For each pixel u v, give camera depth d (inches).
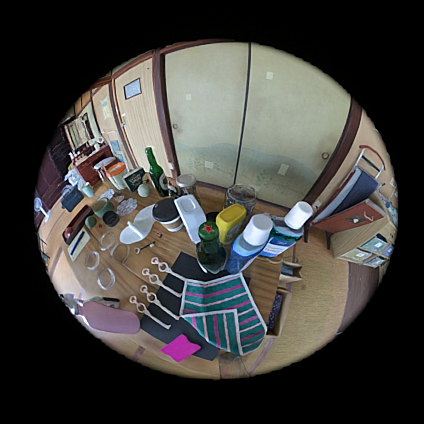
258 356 15.45
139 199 18.64
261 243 7.01
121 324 4.95
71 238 11.72
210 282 10.76
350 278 27.54
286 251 39.62
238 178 51.46
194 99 31.55
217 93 27.95
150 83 26.29
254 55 12.40
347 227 29.15
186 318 7.93
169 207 12.43
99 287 8.80
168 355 5.04
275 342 18.52
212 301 9.49
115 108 37.70
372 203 14.57
